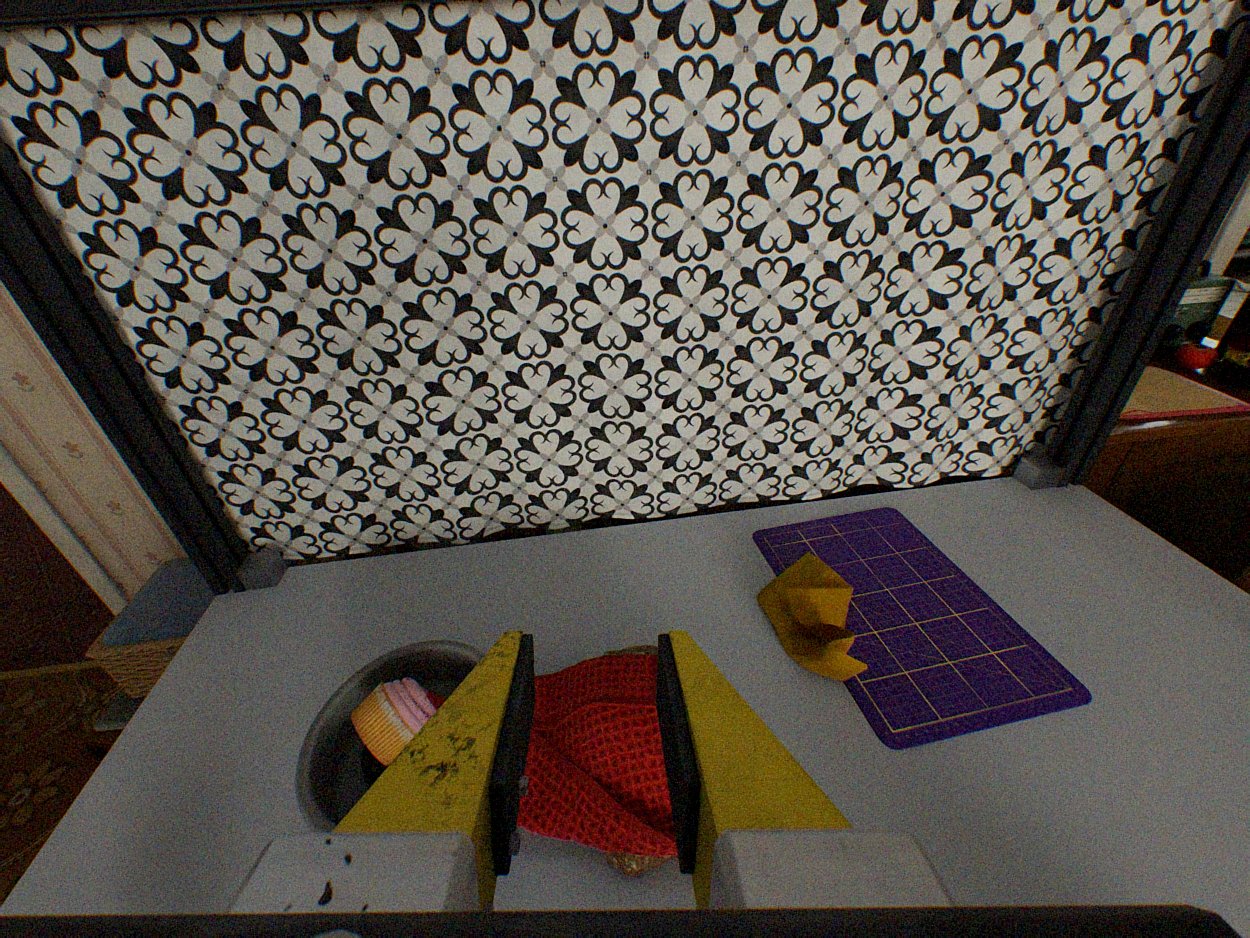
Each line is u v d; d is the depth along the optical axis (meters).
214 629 0.632
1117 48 0.509
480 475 0.696
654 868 0.400
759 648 0.559
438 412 0.627
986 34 0.494
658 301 0.588
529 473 0.698
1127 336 0.633
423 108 0.477
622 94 0.480
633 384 0.638
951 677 0.513
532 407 0.642
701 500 0.753
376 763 0.441
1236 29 0.516
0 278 0.460
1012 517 0.704
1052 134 0.546
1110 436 0.853
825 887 0.050
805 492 0.759
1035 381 0.703
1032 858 0.390
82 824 0.455
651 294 0.582
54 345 0.494
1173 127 0.560
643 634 0.584
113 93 0.441
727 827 0.059
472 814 0.061
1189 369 1.018
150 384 0.579
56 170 0.467
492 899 0.070
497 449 0.681
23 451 1.161
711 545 0.697
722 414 0.685
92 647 0.915
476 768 0.067
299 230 0.516
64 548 1.290
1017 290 0.637
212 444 0.626
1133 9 0.493
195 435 0.618
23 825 1.220
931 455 0.747
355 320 0.564
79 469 1.198
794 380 0.664
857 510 0.738
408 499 0.699
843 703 0.501
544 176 0.516
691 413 0.673
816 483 0.752
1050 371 0.707
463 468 0.678
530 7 0.446
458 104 0.473
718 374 0.652
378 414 0.628
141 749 0.509
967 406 0.722
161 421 0.574
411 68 0.460
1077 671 0.513
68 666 1.596
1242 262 4.241
